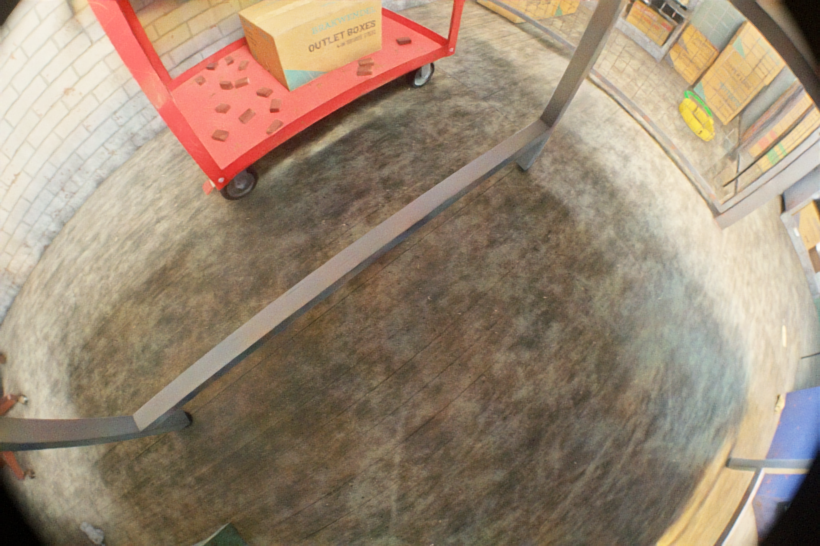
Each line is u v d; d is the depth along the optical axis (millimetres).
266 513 536
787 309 757
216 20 751
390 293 750
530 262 792
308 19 602
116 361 632
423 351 704
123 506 456
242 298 728
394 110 964
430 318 732
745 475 473
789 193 946
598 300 760
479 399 667
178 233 784
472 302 749
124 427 364
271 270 758
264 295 734
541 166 909
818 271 714
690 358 694
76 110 558
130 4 428
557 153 935
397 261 779
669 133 1067
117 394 596
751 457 502
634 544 470
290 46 631
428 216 592
